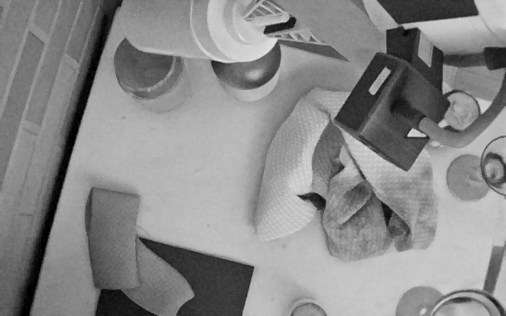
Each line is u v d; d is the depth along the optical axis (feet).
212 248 2.977
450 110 2.626
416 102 1.008
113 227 2.922
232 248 2.975
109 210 2.937
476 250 2.944
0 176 2.465
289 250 2.967
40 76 2.607
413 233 2.763
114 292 2.947
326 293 2.942
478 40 0.990
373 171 2.707
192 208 2.999
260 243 2.974
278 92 3.047
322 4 1.145
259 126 3.032
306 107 2.845
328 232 2.853
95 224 2.951
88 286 2.972
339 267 2.953
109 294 2.947
